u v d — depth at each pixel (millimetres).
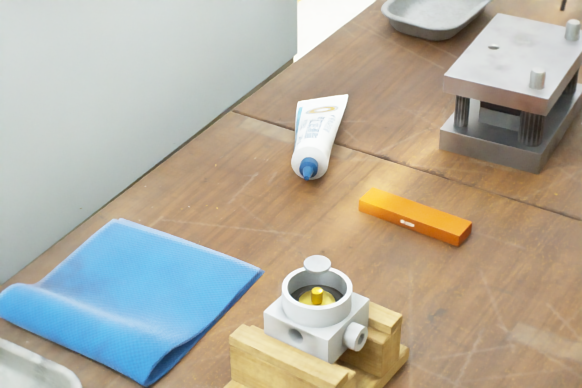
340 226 1040
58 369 857
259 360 829
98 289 957
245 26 1474
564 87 1114
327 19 3360
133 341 878
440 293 961
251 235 1029
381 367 854
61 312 902
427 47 1327
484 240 1022
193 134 1438
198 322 923
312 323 814
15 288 926
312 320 813
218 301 945
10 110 1132
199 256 990
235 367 849
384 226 1039
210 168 1119
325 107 1189
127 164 1331
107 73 1251
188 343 908
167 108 1371
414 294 960
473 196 1078
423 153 1140
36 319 901
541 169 1114
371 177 1105
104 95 1257
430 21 1381
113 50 1249
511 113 1127
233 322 932
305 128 1122
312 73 1276
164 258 988
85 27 1197
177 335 901
